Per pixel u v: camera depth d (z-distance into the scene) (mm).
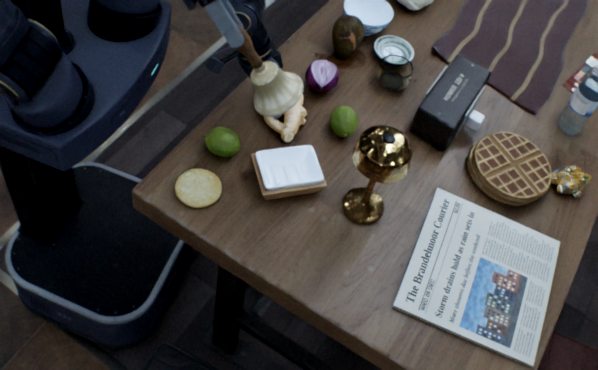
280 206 1246
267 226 1216
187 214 1205
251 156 1304
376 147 1099
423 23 1634
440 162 1370
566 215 1339
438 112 1344
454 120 1338
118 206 1973
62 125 1182
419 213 1284
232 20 863
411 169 1346
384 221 1261
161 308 1950
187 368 1302
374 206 1259
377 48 1528
